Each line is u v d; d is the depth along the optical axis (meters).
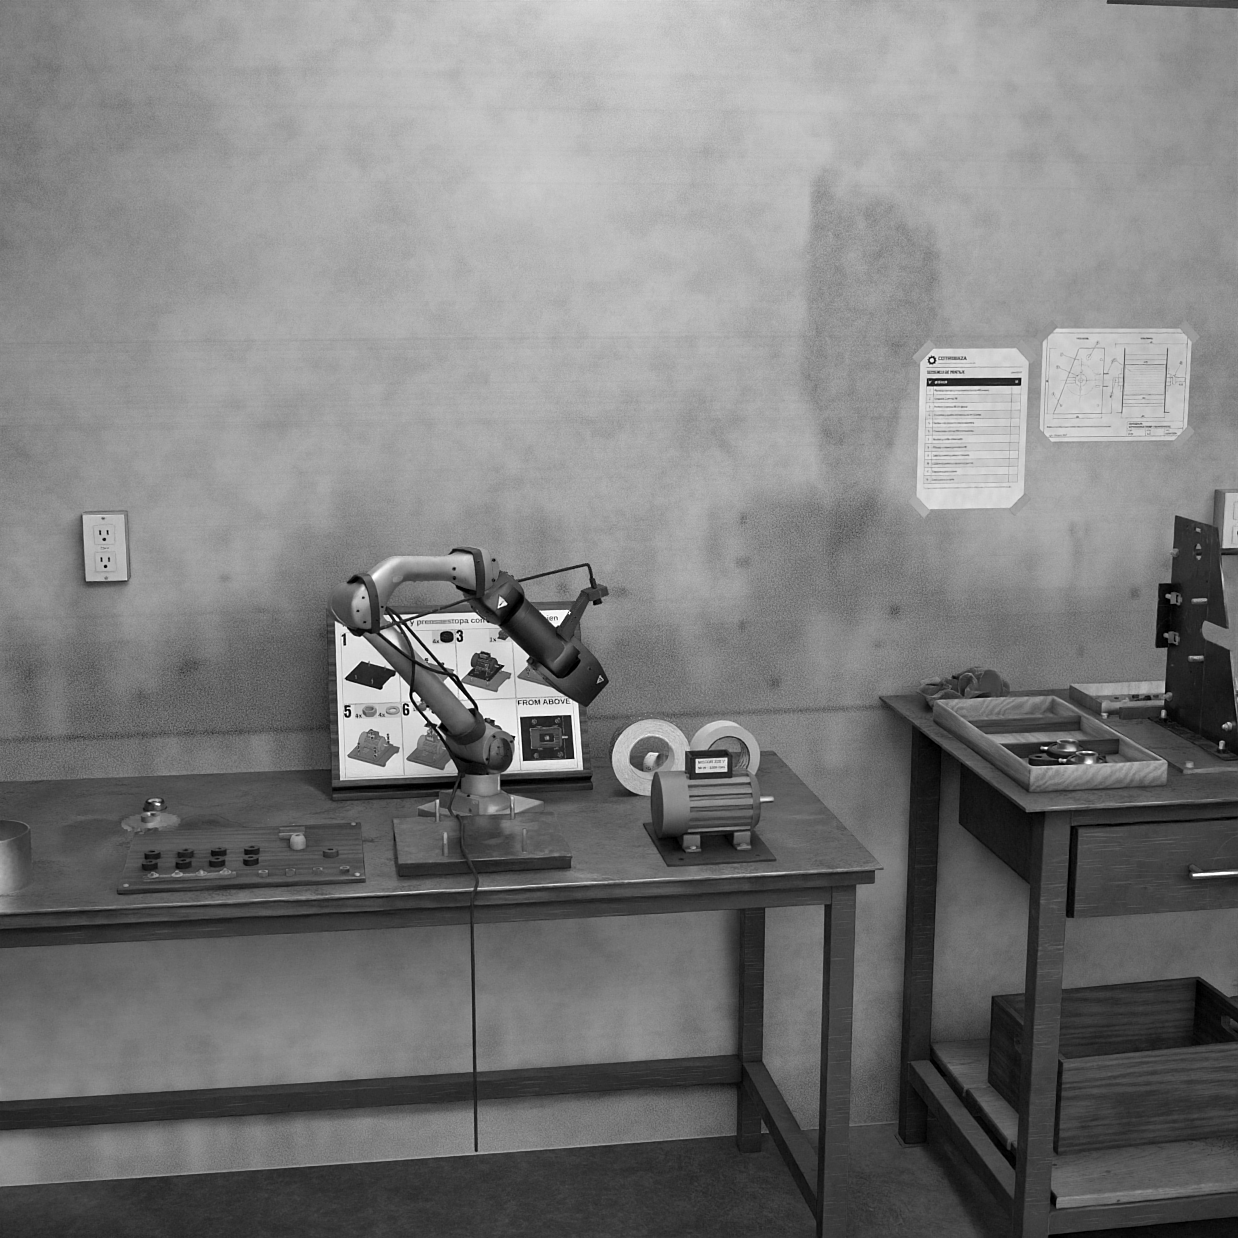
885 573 3.465
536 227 3.242
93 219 3.120
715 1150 3.569
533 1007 3.514
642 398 3.329
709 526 3.394
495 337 3.267
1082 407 3.466
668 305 3.306
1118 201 3.403
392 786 3.185
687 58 3.229
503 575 3.023
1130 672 3.584
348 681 3.233
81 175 3.104
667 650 3.425
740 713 3.471
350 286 3.210
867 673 3.497
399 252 3.213
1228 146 3.418
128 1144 3.436
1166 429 3.501
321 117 3.149
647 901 2.808
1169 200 3.419
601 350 3.301
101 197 3.116
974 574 3.494
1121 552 3.534
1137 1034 3.444
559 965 3.507
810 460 3.401
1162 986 3.436
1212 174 3.423
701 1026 3.578
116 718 3.285
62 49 3.061
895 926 3.604
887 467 3.427
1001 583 3.506
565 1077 3.466
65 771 3.287
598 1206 3.355
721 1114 3.620
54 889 2.706
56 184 3.100
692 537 3.392
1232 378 3.504
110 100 3.089
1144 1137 3.151
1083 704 3.417
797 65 3.262
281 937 3.409
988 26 3.304
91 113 3.088
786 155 3.289
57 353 3.152
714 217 3.289
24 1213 3.314
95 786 3.243
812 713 3.494
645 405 3.333
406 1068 3.496
